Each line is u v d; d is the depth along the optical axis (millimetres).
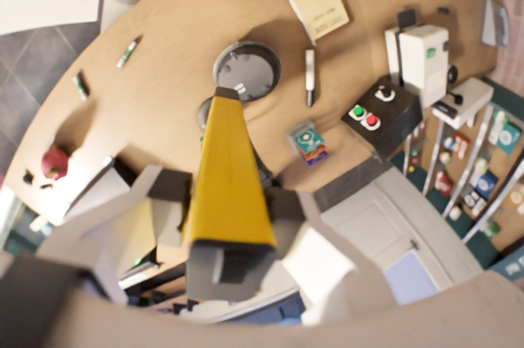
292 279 2193
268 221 51
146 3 240
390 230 2008
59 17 172
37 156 314
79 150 359
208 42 325
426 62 326
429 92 386
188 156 470
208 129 85
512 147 615
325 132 541
